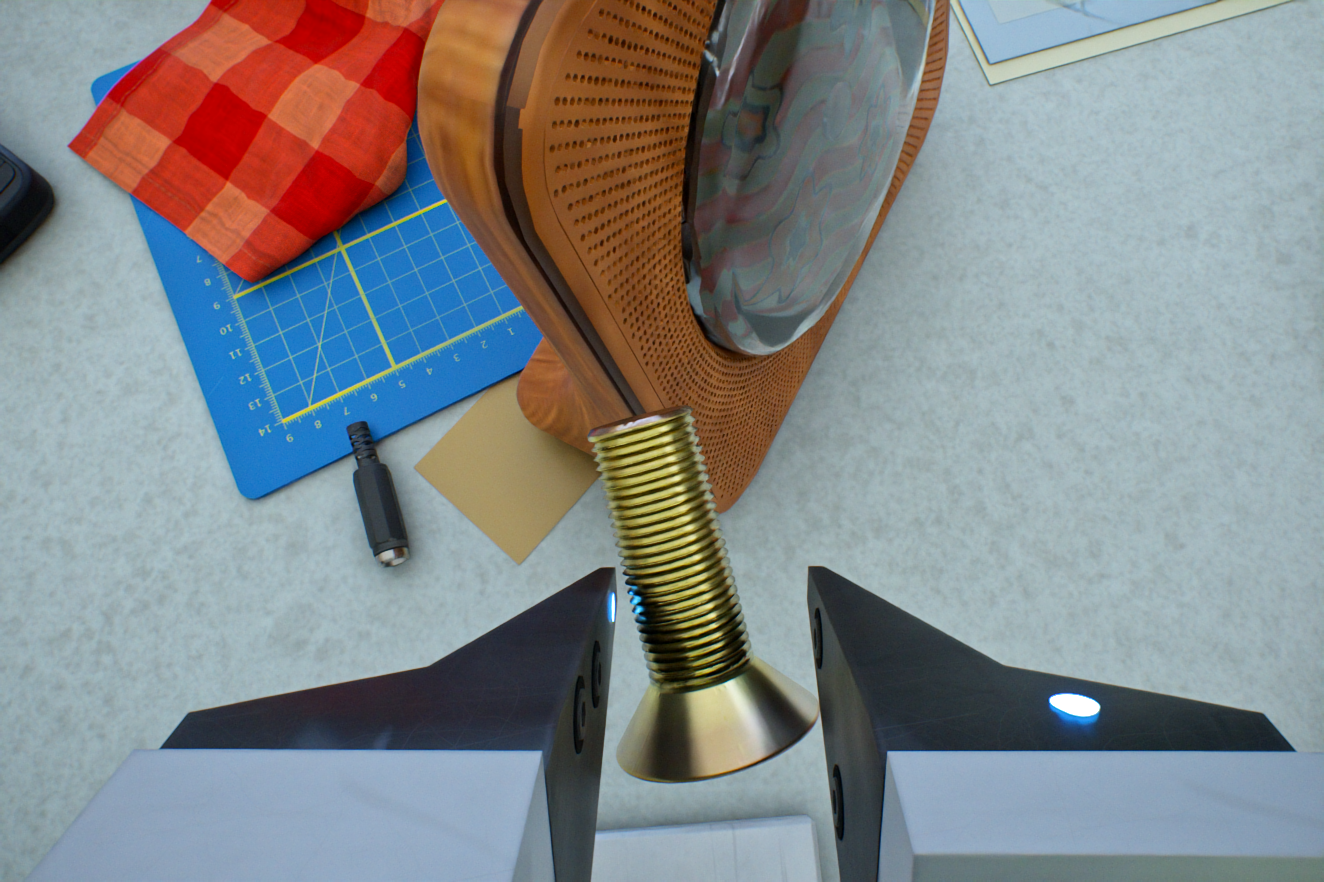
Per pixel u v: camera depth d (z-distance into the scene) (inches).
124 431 11.88
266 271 12.09
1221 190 12.66
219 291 12.35
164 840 2.83
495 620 11.08
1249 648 10.83
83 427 11.91
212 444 11.81
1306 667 10.76
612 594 5.39
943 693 3.61
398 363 11.99
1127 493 11.41
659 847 9.92
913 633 4.31
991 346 12.03
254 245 12.11
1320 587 11.03
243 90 12.83
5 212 12.19
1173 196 12.65
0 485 11.69
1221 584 11.06
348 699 3.65
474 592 11.19
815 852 9.89
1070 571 11.14
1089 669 10.79
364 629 11.08
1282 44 13.36
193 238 12.53
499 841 2.79
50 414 11.97
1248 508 11.33
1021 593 11.07
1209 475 11.46
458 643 11.01
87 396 12.04
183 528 11.49
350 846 2.79
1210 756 3.04
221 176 12.74
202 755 3.18
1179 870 2.70
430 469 11.65
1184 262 12.35
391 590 11.21
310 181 12.19
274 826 2.87
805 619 11.02
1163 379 11.85
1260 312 12.11
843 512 11.41
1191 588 11.05
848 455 11.62
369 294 12.30
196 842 2.82
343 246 12.52
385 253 12.48
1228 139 12.90
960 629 10.96
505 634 4.40
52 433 11.89
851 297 12.27
